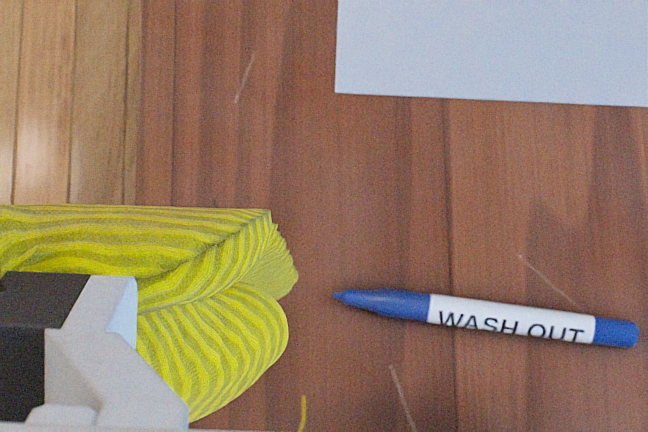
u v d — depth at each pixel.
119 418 0.097
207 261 0.154
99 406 0.100
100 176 1.179
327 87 0.465
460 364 0.445
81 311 0.118
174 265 0.147
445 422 0.438
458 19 0.482
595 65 0.488
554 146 0.476
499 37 0.483
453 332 0.448
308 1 0.473
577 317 0.448
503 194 0.466
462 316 0.439
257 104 0.457
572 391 0.450
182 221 0.159
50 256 0.134
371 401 0.435
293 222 0.448
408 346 0.443
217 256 0.157
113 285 0.126
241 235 0.168
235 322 0.192
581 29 0.491
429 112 0.470
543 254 0.463
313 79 0.464
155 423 0.097
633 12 0.498
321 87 0.464
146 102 0.449
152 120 0.448
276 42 0.466
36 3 1.215
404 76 0.471
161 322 0.161
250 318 0.198
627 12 0.498
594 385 0.452
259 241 0.177
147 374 0.106
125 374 0.106
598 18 0.494
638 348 0.459
